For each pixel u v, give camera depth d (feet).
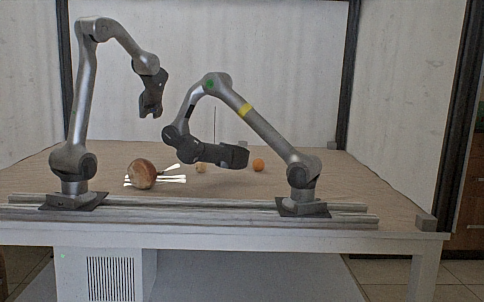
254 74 5.955
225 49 5.868
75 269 4.272
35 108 5.041
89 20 3.040
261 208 3.387
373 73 5.000
